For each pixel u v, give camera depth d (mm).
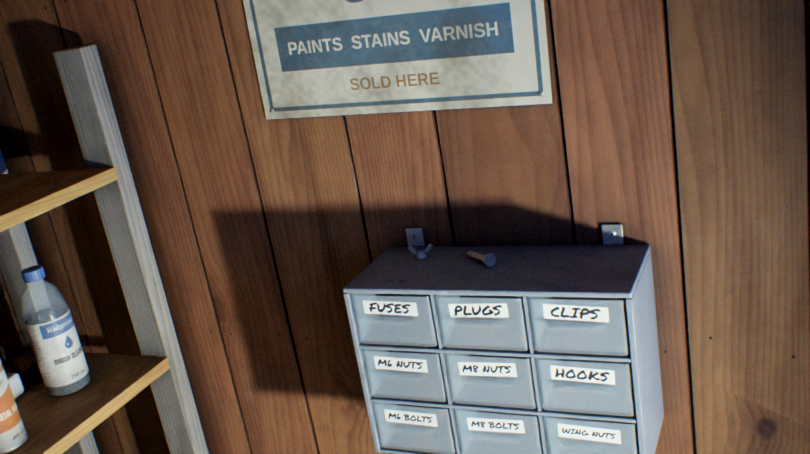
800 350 1131
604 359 1071
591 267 1118
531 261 1173
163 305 1536
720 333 1168
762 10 1005
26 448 1311
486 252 1235
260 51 1300
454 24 1161
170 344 1551
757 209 1089
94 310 1666
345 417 1500
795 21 996
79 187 1357
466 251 1252
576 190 1178
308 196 1363
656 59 1074
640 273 1084
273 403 1559
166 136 1437
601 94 1117
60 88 1495
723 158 1084
